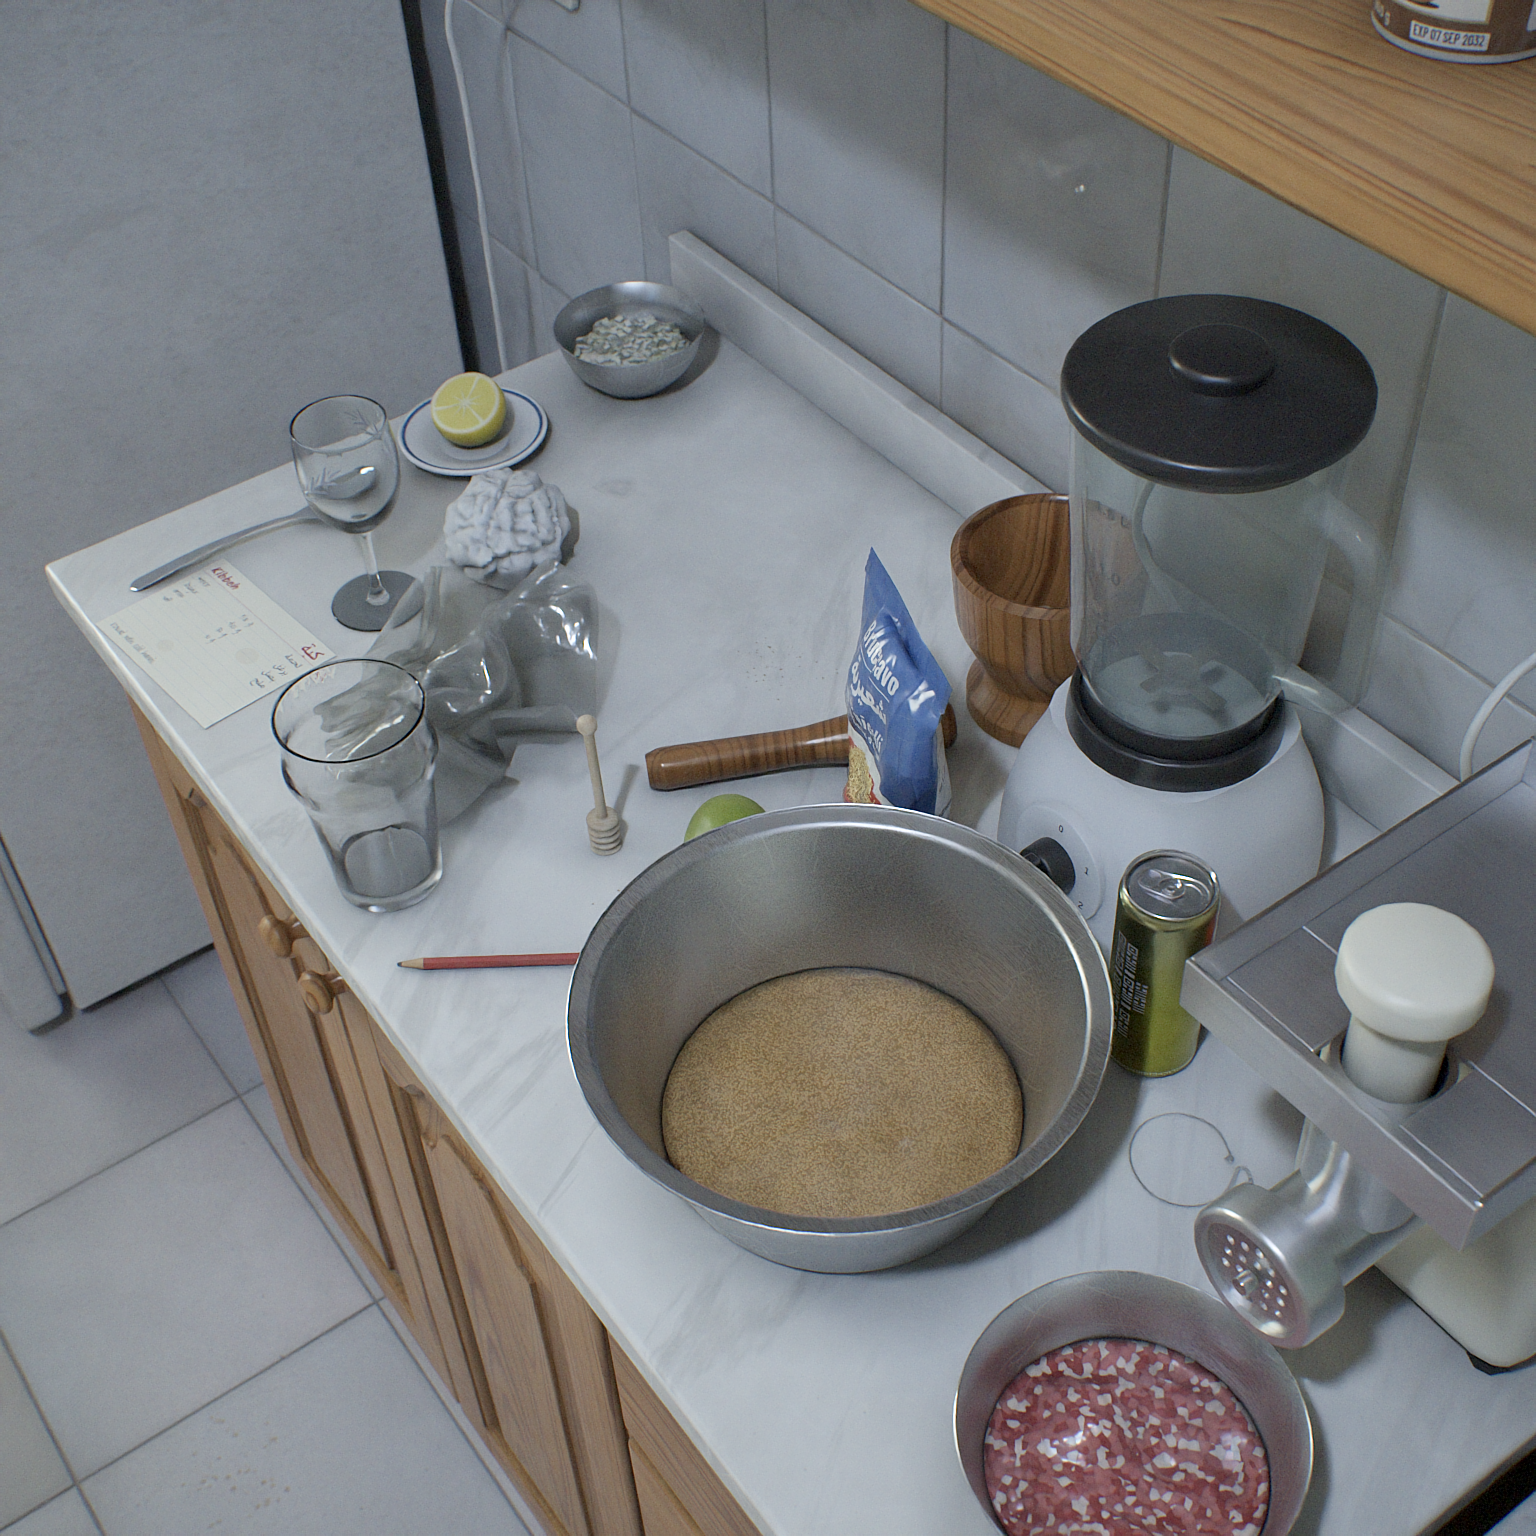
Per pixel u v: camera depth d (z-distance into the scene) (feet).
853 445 5.197
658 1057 3.735
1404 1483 3.215
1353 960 2.687
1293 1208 2.944
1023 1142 3.608
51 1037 7.646
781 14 4.777
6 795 6.829
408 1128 4.808
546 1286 4.216
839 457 5.164
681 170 5.490
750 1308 3.479
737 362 5.480
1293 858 3.848
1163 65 2.806
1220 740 3.633
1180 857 3.584
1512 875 3.068
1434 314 3.551
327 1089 5.482
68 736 6.844
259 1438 6.473
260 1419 6.518
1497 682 3.819
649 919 3.690
